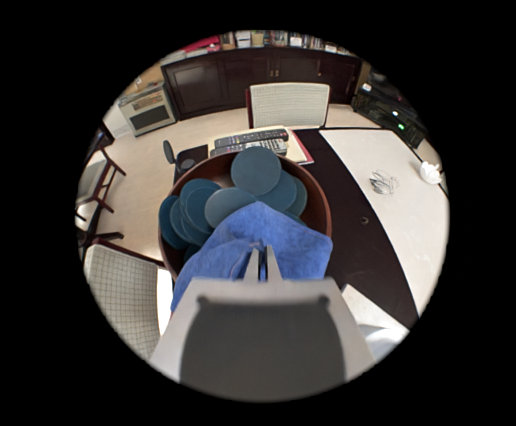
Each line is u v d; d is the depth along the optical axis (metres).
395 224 0.347
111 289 0.259
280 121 0.757
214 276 0.161
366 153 0.477
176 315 0.056
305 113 0.741
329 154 0.468
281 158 0.300
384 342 0.155
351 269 0.302
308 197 0.313
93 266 0.233
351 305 0.254
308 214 0.311
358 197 0.389
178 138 1.488
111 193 1.166
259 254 0.143
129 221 1.019
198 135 1.487
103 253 0.267
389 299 0.263
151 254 0.901
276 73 1.433
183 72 1.211
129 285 0.316
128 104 1.225
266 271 0.130
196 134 1.499
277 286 0.077
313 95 0.666
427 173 0.418
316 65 1.375
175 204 0.256
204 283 0.077
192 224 0.243
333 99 1.810
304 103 0.696
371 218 0.358
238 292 0.072
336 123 1.589
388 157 0.475
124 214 1.050
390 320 0.229
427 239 0.321
